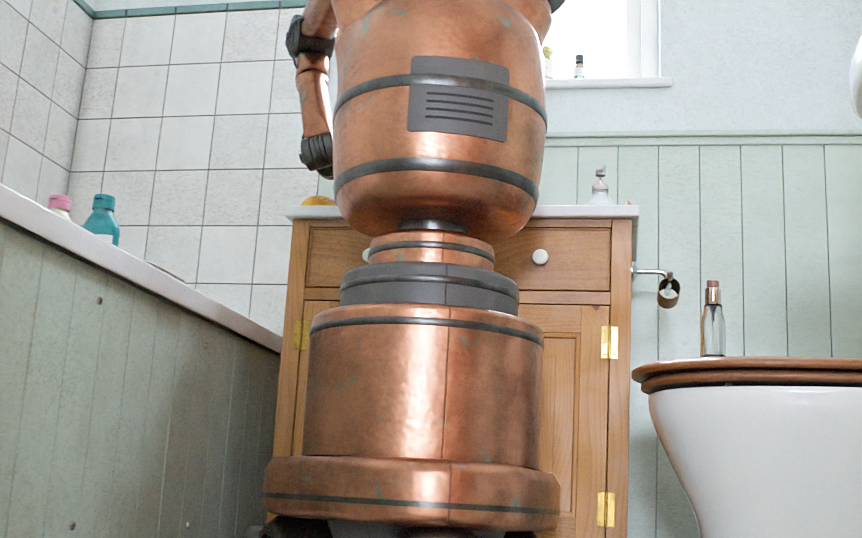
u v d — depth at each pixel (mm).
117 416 1602
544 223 2041
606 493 1887
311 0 2040
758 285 2277
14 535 1323
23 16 2486
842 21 2394
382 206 1655
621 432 1914
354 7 1802
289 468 1577
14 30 2446
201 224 2597
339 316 1584
